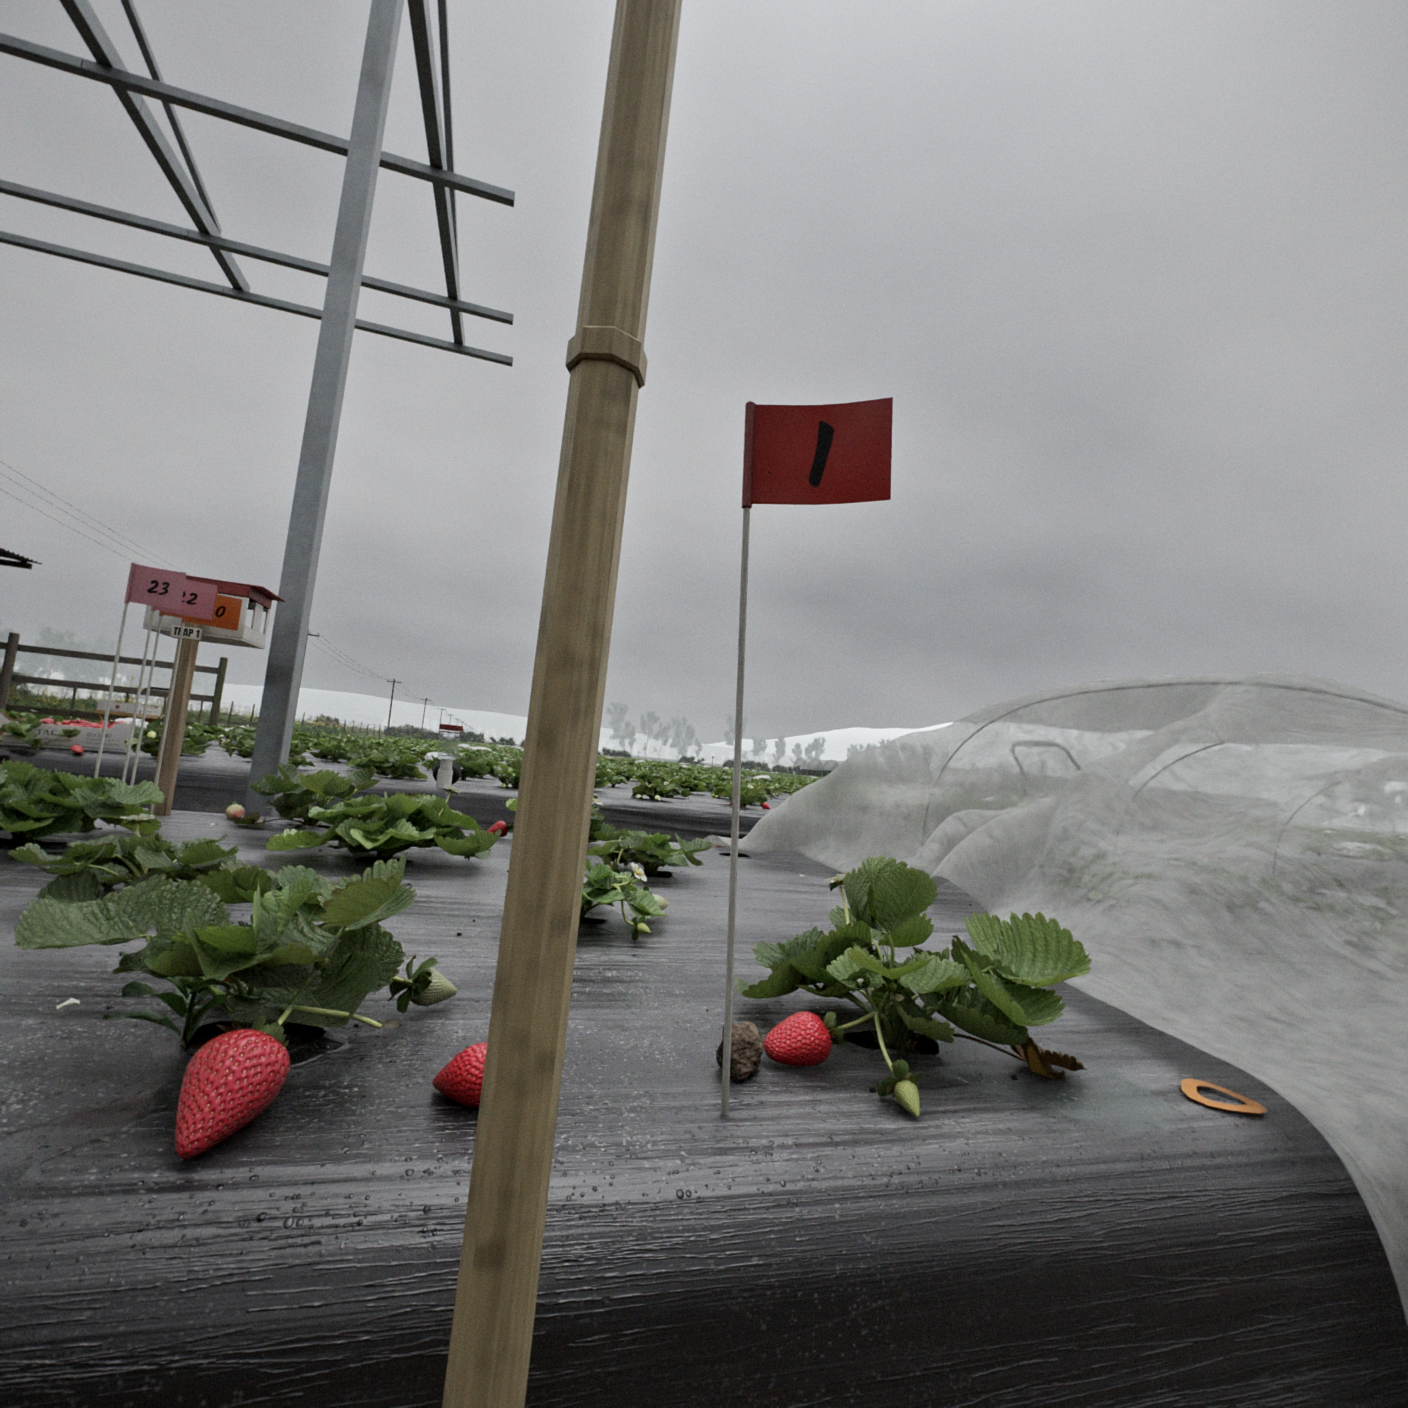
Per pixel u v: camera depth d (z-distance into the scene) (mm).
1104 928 1099
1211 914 1366
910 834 3489
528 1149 117
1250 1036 625
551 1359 279
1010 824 4668
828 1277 317
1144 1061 534
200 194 3047
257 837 1146
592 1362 283
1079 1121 425
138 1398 241
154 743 2731
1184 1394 350
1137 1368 347
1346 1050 622
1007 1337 333
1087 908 1276
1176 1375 352
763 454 413
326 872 926
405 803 1026
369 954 432
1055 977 464
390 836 986
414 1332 268
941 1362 322
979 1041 509
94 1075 365
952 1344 325
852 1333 313
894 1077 429
